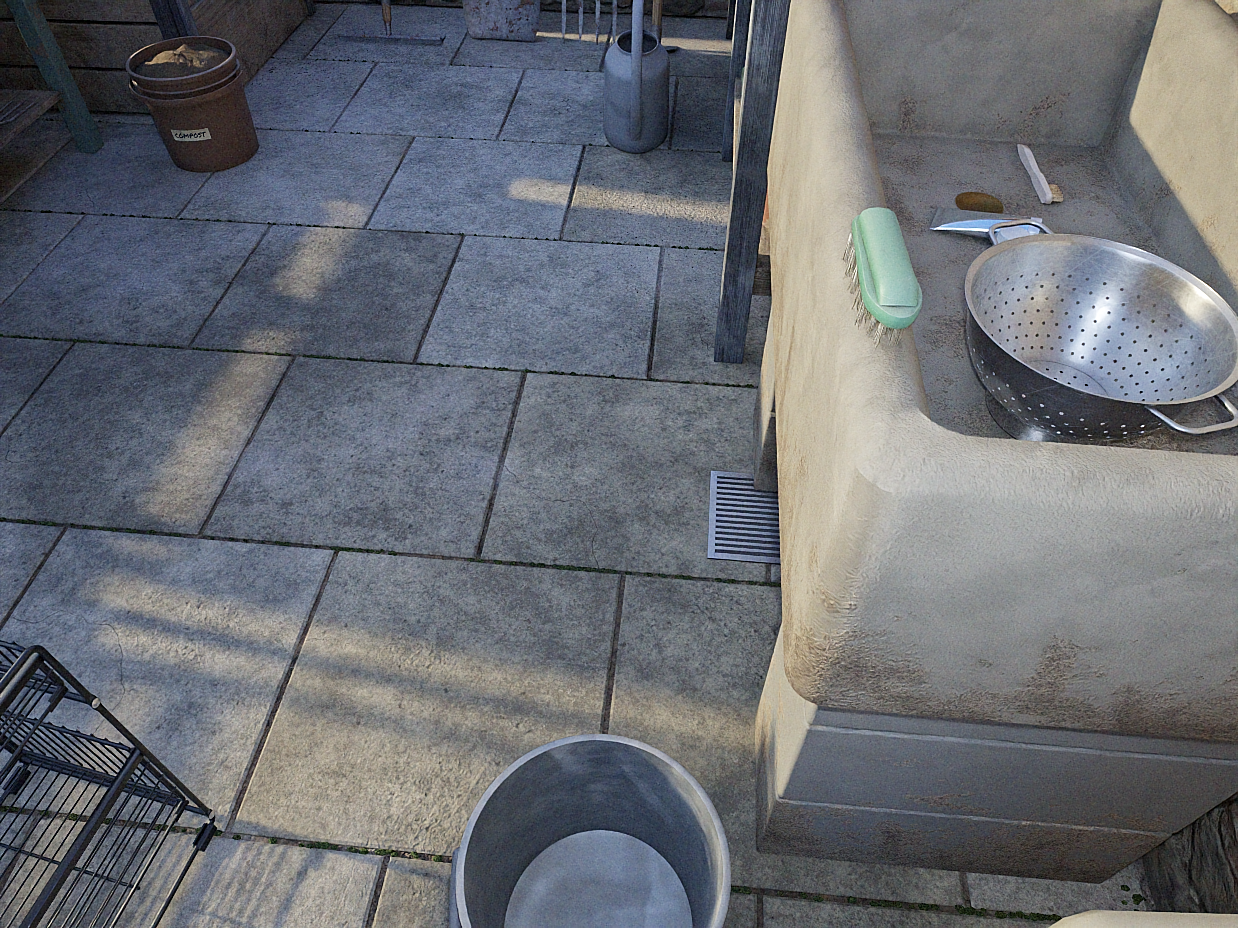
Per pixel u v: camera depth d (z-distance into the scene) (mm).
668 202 2203
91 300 1911
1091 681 637
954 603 576
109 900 984
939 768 872
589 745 960
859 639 622
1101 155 1175
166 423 1653
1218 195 909
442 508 1517
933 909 1086
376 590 1401
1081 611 570
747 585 1415
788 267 921
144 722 1242
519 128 2465
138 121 2486
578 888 1093
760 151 1424
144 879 1097
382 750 1218
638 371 1766
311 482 1555
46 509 1507
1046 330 855
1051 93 1147
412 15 3030
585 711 1262
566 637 1345
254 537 1472
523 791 974
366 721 1248
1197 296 770
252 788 1179
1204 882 1012
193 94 2125
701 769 1205
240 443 1619
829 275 647
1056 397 696
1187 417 828
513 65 2752
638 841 1132
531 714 1258
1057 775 860
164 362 1773
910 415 521
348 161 2331
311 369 1761
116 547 1453
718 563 1443
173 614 1365
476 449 1613
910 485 499
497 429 1649
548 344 1820
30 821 1146
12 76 2442
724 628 1359
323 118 2501
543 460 1597
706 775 1199
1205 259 926
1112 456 500
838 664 653
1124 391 814
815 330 697
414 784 1186
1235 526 491
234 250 2044
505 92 2622
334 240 2076
